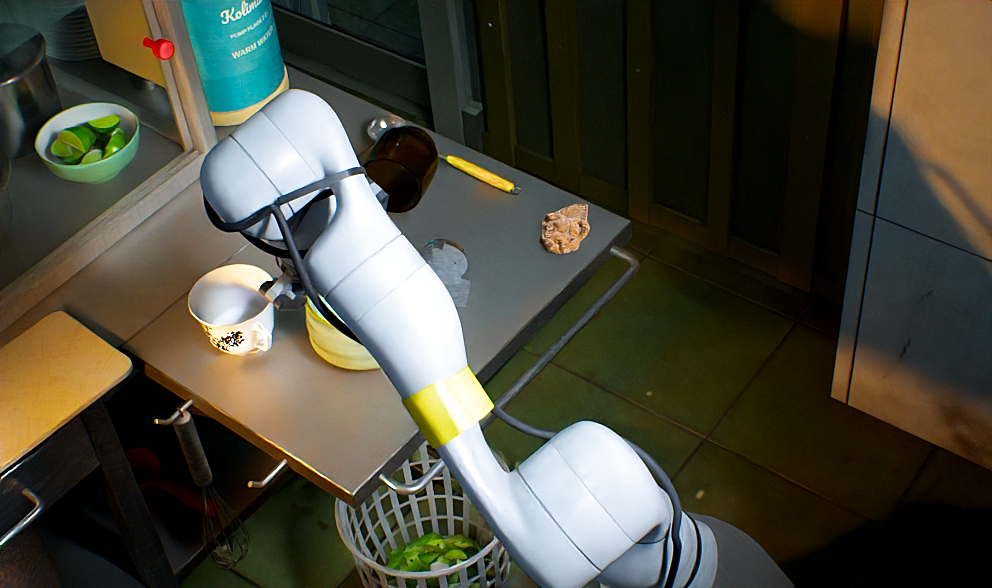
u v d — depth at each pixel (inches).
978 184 72.52
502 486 38.29
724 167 93.73
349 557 84.23
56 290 64.27
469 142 108.99
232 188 37.47
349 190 37.82
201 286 59.89
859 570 80.78
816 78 84.38
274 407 58.28
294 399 58.50
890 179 75.90
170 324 62.15
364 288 37.71
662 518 39.51
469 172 67.08
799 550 82.04
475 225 65.07
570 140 101.73
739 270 98.39
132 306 63.14
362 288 37.72
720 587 67.04
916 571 80.44
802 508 84.08
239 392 59.01
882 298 81.65
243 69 69.65
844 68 83.45
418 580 72.11
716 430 88.69
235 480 75.39
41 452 59.93
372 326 37.94
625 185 102.00
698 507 84.73
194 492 74.00
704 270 98.66
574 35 95.33
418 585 72.44
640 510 37.76
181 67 65.21
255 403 58.51
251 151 37.62
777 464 86.47
